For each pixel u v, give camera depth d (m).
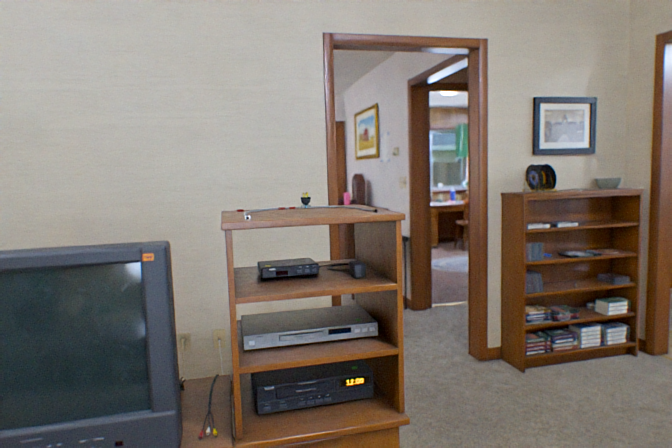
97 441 1.212
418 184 4.275
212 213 2.694
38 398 1.183
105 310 1.202
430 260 4.415
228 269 1.281
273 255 2.798
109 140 2.535
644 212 3.185
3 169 2.432
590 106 3.179
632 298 3.167
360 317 1.576
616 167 3.302
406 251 4.497
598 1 3.148
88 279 1.189
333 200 2.839
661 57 2.990
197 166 2.652
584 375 2.916
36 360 1.172
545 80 3.111
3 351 1.153
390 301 1.466
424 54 3.870
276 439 1.328
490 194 3.093
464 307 4.446
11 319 1.152
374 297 1.626
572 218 3.231
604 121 3.245
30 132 2.445
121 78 2.521
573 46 3.136
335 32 2.763
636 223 3.086
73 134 2.492
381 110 4.970
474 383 2.854
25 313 1.158
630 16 3.207
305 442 1.368
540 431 2.307
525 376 2.929
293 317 1.601
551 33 3.089
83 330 1.192
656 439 2.210
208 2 2.587
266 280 1.504
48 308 1.169
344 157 6.452
